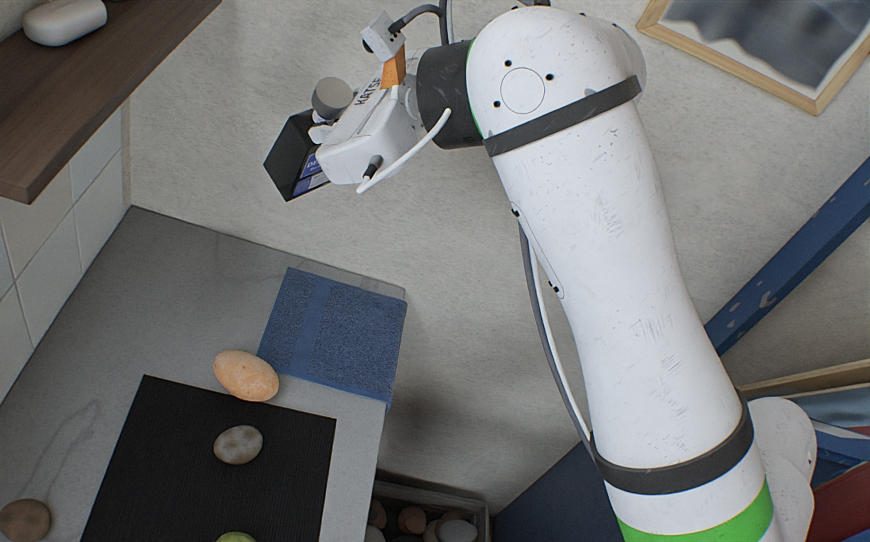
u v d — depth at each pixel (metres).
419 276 1.095
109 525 0.689
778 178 0.851
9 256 0.654
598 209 0.362
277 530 0.754
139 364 0.849
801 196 0.867
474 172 0.920
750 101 0.771
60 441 0.737
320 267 1.087
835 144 0.795
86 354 0.830
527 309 1.124
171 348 0.883
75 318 0.862
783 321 1.066
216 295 0.974
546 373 1.258
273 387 0.849
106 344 0.851
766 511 0.407
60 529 0.668
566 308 0.418
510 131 0.367
